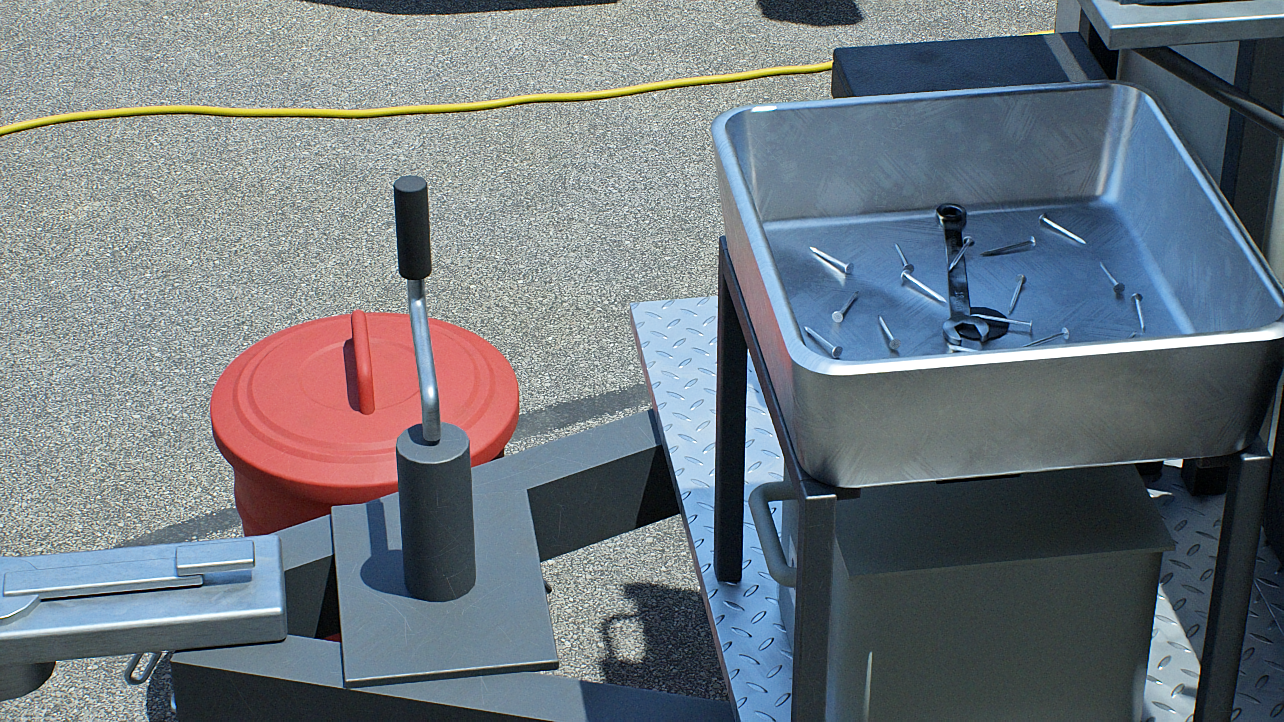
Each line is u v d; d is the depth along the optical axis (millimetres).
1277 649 1991
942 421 1622
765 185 1883
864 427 1616
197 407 3140
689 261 3413
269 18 3996
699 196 3552
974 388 1609
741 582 2059
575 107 3760
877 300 1814
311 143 3674
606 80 3829
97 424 3111
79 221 3499
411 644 2016
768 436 2222
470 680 1993
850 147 1879
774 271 1677
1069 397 1625
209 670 2008
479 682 1991
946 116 1879
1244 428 1665
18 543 2921
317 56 3892
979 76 2232
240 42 3930
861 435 1620
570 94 3771
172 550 2073
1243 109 1531
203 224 3492
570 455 2233
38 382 3184
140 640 2008
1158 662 1979
